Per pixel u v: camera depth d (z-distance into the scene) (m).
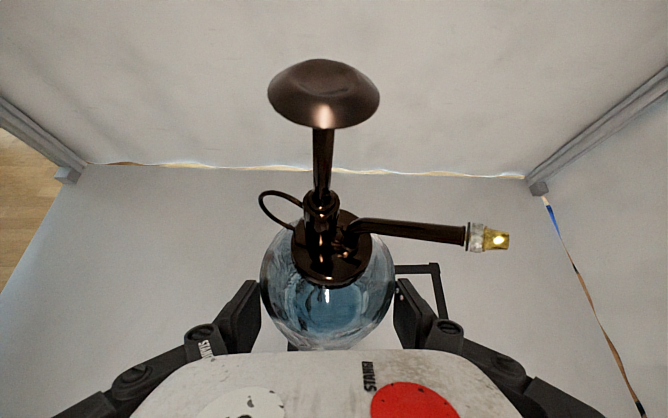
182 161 0.619
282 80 0.051
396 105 0.483
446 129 0.536
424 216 0.615
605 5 0.341
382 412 0.057
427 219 0.612
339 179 0.643
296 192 0.614
